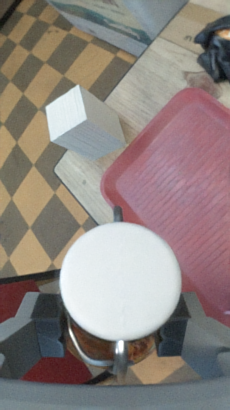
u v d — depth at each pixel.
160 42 0.599
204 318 0.081
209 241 0.484
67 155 0.695
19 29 2.345
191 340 0.081
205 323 0.078
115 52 1.646
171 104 0.543
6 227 1.937
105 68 1.667
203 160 0.510
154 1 0.823
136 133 0.598
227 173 0.483
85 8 1.184
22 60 2.190
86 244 0.054
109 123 0.568
